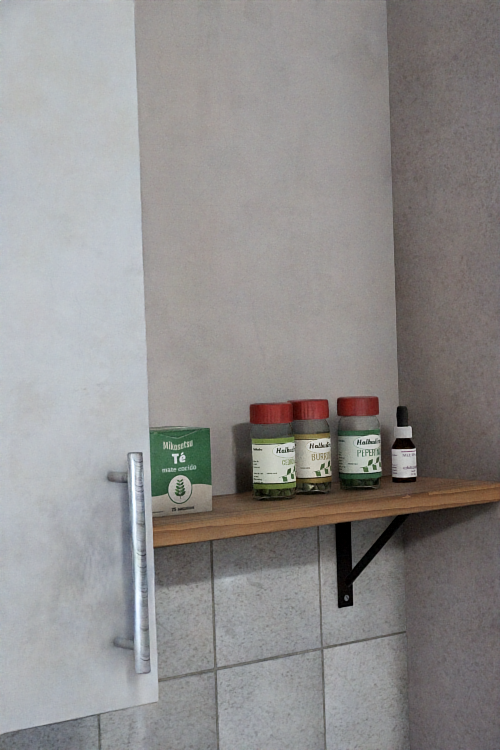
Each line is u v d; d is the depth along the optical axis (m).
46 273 1.376
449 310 2.006
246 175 1.924
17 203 1.359
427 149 2.019
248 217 1.926
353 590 2.024
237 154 1.916
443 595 2.033
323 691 1.998
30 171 1.366
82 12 1.396
